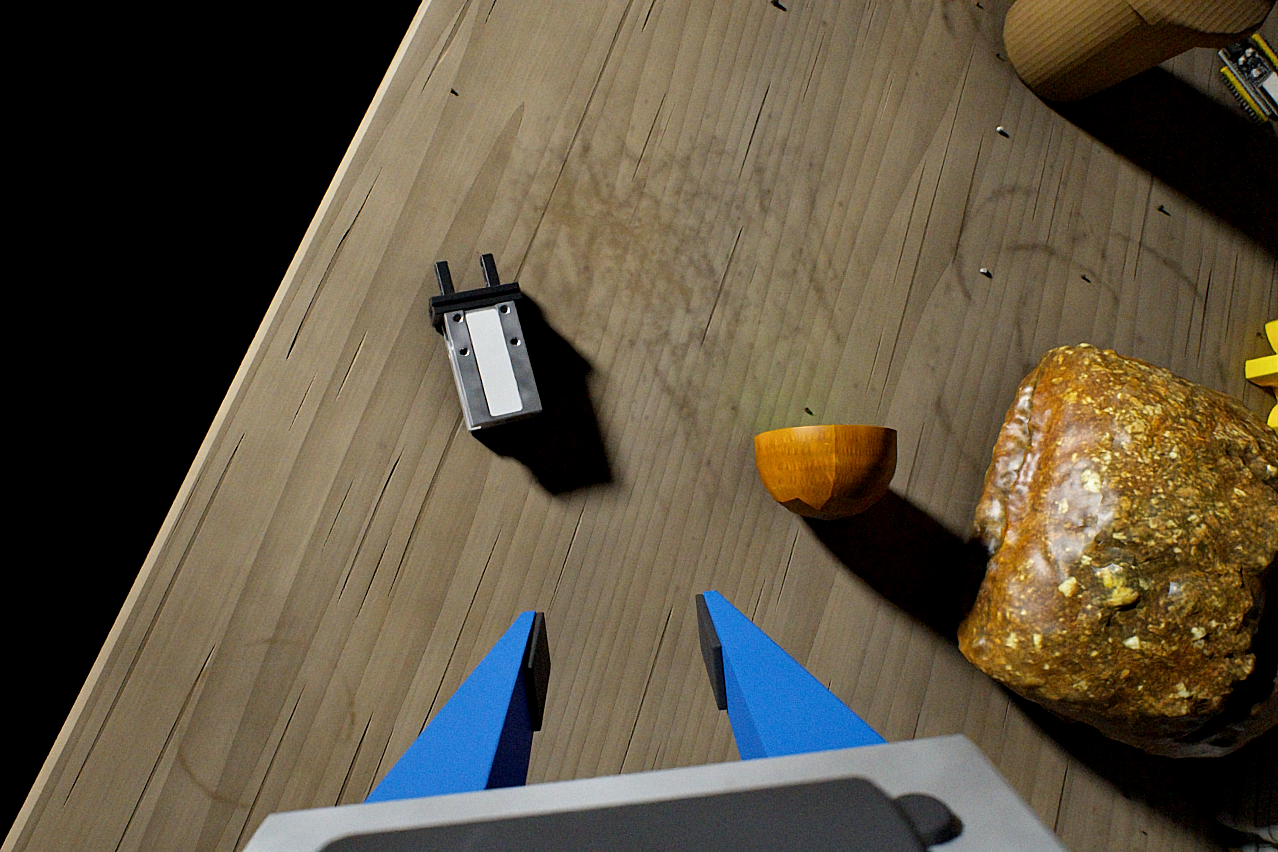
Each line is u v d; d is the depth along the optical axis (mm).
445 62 340
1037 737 363
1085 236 423
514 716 148
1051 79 413
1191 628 298
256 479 292
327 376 305
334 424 303
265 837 85
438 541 306
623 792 86
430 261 323
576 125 352
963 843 72
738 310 358
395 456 307
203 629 279
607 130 355
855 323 374
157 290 1089
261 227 1141
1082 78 404
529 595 312
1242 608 297
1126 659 305
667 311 348
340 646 290
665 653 323
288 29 1201
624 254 347
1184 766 383
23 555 995
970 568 352
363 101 1214
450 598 303
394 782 120
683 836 51
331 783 282
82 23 1121
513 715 147
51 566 1001
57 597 997
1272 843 363
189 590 280
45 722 972
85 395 1044
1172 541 301
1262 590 304
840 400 364
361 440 304
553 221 341
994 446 372
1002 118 421
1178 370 425
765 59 385
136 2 1147
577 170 348
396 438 308
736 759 323
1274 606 311
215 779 272
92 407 1044
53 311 1050
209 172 1134
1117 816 368
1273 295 455
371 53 1230
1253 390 438
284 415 298
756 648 157
